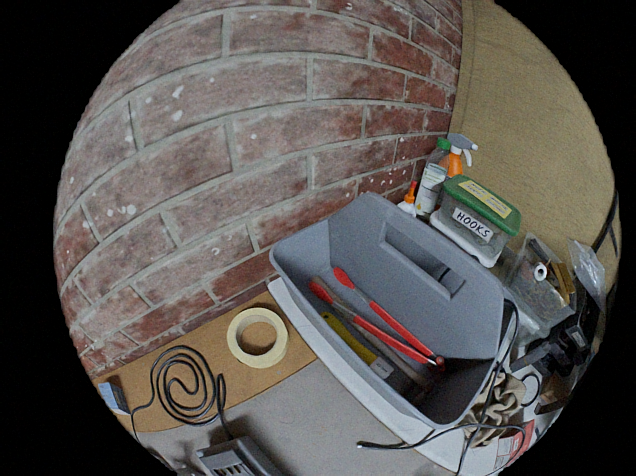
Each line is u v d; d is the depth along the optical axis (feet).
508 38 0.544
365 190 1.440
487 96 1.191
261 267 1.193
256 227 1.009
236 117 0.634
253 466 0.398
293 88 0.692
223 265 0.988
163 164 0.524
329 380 0.928
